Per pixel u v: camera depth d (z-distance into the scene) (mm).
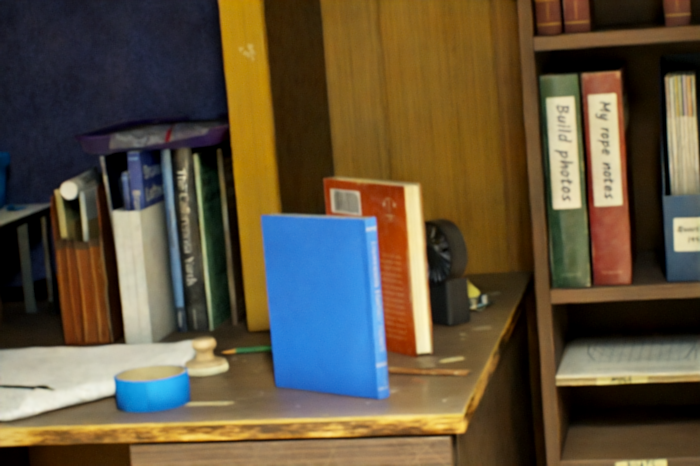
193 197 2462
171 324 2501
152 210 2445
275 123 2431
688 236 2424
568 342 2700
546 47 2399
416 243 2194
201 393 2103
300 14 2621
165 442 1989
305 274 2044
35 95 2745
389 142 2784
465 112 2754
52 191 2753
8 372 2290
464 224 2781
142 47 2701
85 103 2739
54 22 2722
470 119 2754
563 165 2431
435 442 1917
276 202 2419
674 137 2421
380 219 2225
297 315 2064
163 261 2480
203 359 2207
